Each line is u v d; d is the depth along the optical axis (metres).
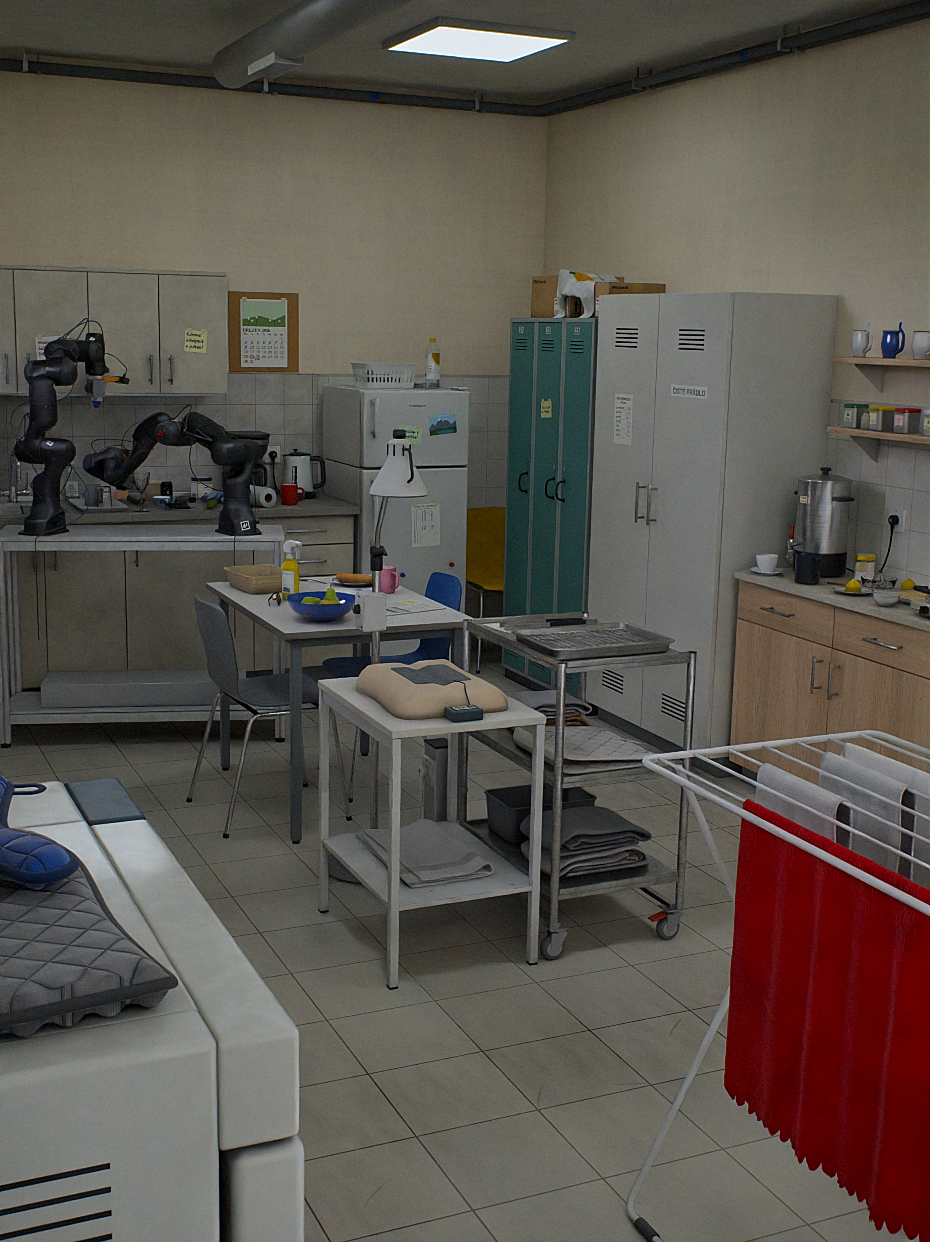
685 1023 3.819
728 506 5.696
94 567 6.656
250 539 6.119
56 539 6.003
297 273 7.384
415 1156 3.181
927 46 5.208
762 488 5.746
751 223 6.212
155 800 5.509
